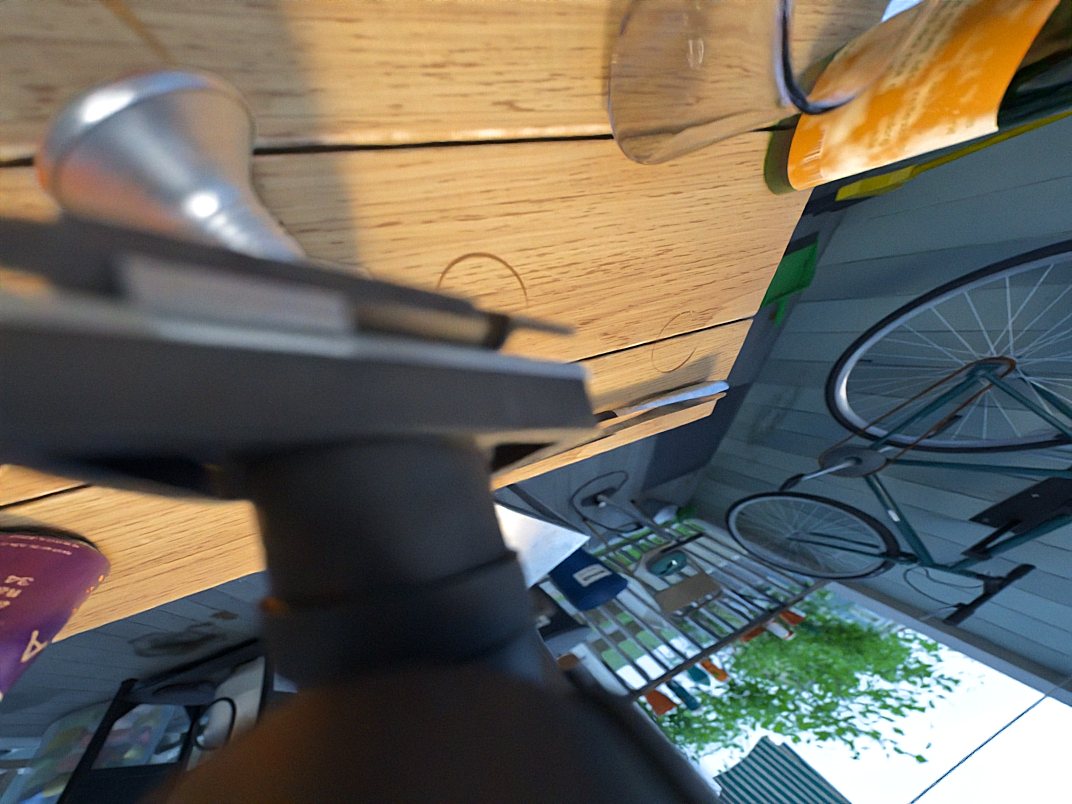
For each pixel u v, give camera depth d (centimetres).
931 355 105.2
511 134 13.1
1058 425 75.4
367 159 11.9
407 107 11.4
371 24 10.0
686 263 20.7
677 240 19.3
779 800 103.1
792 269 112.2
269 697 105.5
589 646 163.2
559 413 6.3
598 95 13.3
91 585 16.3
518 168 13.9
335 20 9.7
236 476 6.0
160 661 120.3
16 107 8.6
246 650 123.9
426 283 15.5
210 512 19.2
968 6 11.7
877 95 14.0
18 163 9.4
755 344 134.7
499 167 13.6
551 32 11.6
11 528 15.5
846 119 15.0
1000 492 109.0
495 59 11.5
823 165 16.7
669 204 17.6
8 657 11.9
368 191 12.5
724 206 19.0
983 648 132.8
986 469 90.3
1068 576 106.6
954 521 122.6
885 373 116.3
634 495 190.5
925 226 93.1
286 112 10.4
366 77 10.6
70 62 8.5
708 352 27.9
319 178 11.7
